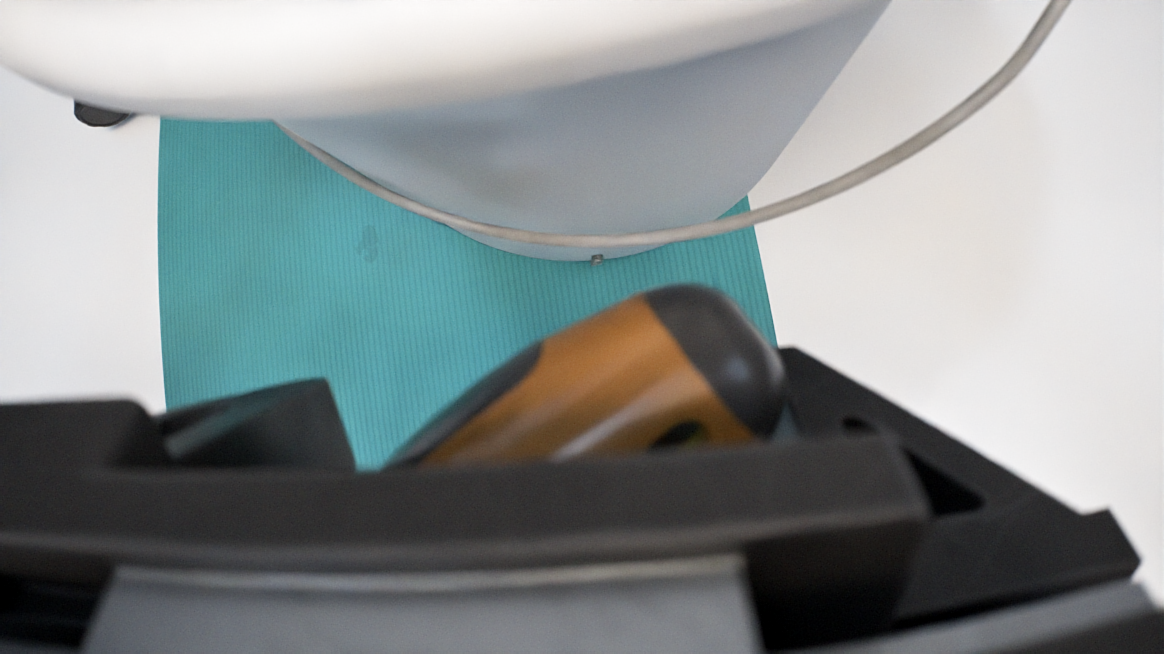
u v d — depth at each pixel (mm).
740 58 132
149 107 86
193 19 76
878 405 85
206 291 371
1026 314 331
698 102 150
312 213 370
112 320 379
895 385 333
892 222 343
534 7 73
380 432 352
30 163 403
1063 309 329
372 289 361
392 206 366
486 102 129
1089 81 341
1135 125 335
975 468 74
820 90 206
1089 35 344
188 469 59
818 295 342
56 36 79
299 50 75
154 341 374
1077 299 328
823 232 346
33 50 81
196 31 76
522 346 350
